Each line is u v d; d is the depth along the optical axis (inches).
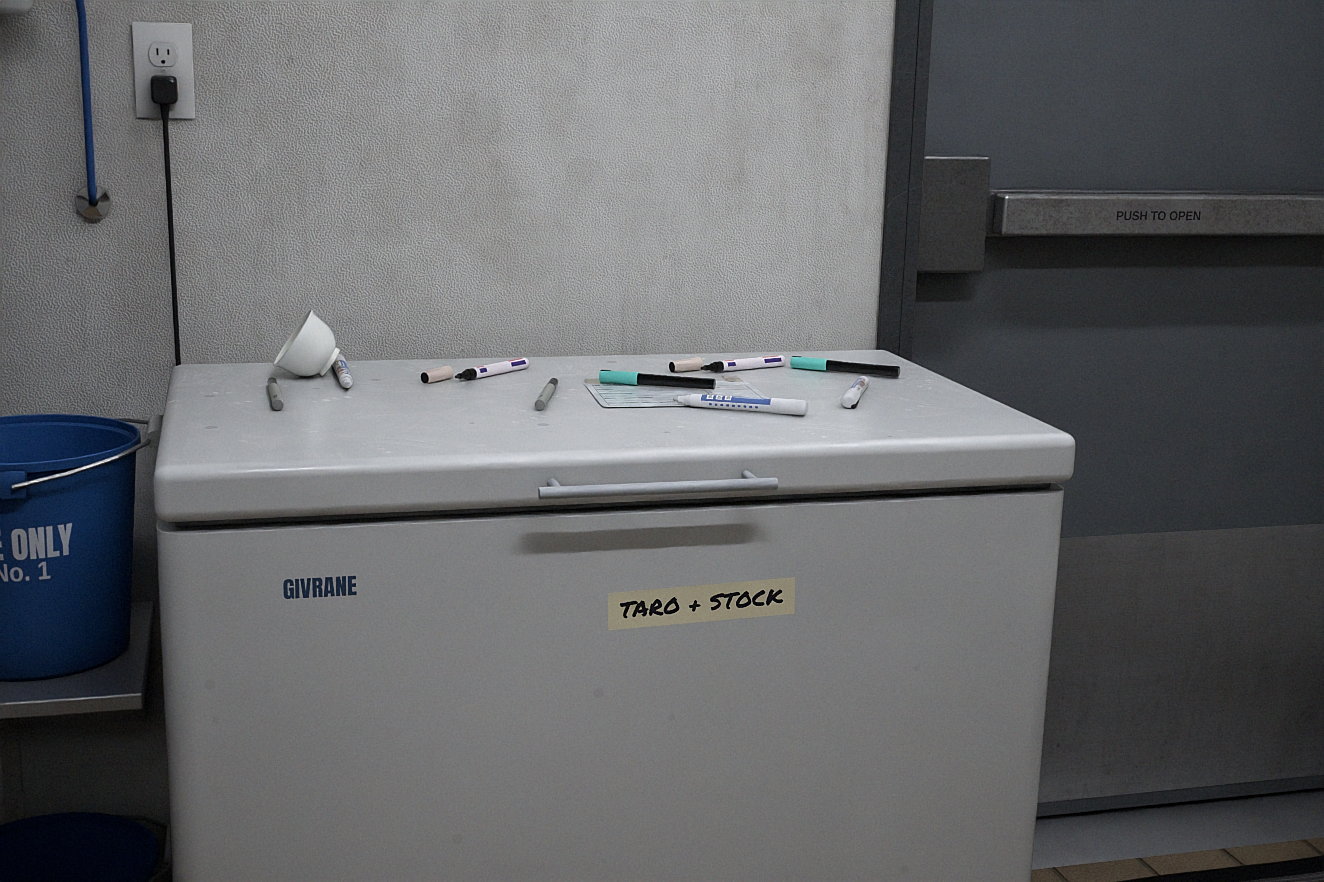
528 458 62.14
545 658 64.20
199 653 60.62
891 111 87.64
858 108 87.47
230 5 78.25
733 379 77.76
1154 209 95.13
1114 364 99.93
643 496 63.60
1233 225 96.71
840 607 67.02
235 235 80.73
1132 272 98.80
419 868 64.87
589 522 63.37
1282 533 105.88
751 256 87.83
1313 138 99.88
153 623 81.89
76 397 80.56
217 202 80.16
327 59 79.95
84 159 78.15
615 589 64.29
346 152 81.19
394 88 81.07
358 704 62.66
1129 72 95.75
